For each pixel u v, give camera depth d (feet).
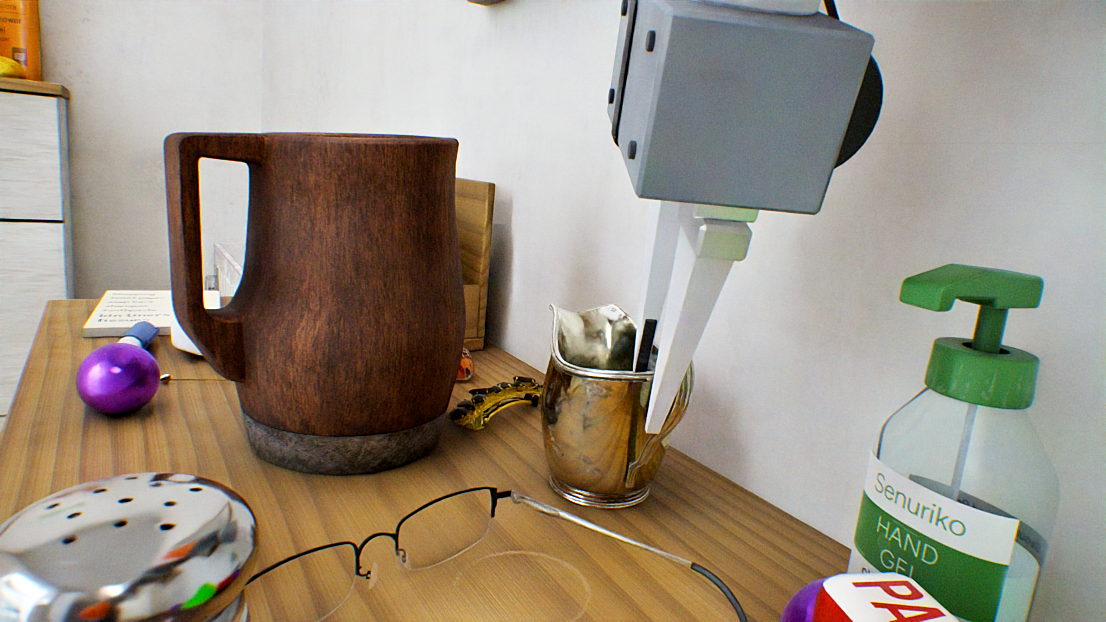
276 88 4.873
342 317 1.108
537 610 0.881
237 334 1.116
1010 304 0.724
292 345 1.099
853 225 1.114
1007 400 0.720
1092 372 0.845
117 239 5.019
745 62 0.643
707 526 1.140
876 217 1.080
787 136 0.683
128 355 1.310
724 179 0.703
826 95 0.663
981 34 0.940
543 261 1.917
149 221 5.106
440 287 1.213
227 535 0.330
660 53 0.638
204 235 5.330
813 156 0.695
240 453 1.233
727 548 1.077
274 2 4.859
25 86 3.909
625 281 1.615
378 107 3.041
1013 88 0.909
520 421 1.524
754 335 1.295
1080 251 0.852
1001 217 0.927
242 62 5.219
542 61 1.890
